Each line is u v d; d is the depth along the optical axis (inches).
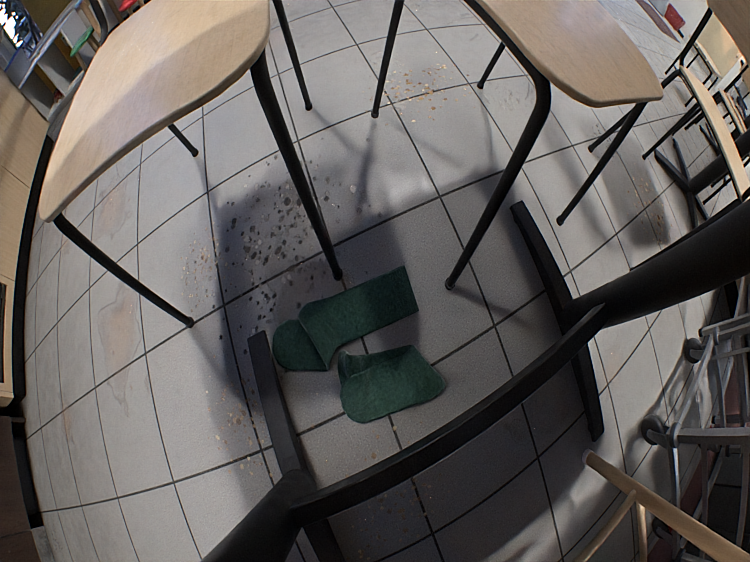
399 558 18.86
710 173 21.11
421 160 26.88
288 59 30.69
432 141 27.49
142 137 6.74
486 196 26.15
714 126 9.62
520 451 20.87
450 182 26.38
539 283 24.25
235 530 9.29
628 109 32.38
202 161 27.00
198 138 27.85
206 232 24.99
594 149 28.80
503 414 14.26
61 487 16.77
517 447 20.96
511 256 24.79
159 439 20.30
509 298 23.89
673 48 53.81
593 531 18.39
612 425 20.97
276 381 20.79
